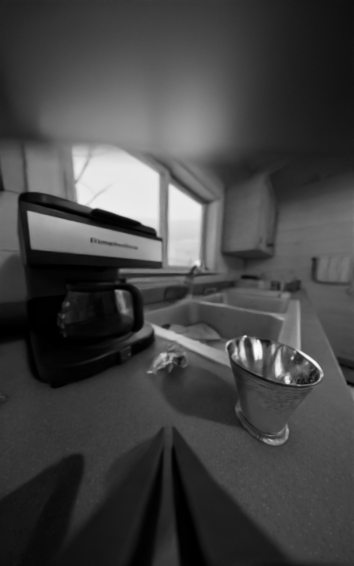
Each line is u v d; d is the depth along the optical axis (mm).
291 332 368
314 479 107
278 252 1669
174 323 651
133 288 228
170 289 802
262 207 1064
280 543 81
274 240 1635
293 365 149
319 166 1395
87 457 118
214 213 1189
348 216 1303
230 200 1211
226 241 1263
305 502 96
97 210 179
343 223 1326
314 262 1476
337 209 1343
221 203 1185
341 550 80
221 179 1180
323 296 1454
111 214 192
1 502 95
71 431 137
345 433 138
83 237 185
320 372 117
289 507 94
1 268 352
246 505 95
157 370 223
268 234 1316
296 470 112
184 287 780
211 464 115
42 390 184
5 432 136
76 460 116
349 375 750
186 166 817
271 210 1308
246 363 175
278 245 1664
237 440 131
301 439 133
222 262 1362
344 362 1333
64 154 474
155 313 562
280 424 126
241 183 1143
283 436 132
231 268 1542
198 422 147
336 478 108
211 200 1182
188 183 959
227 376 212
